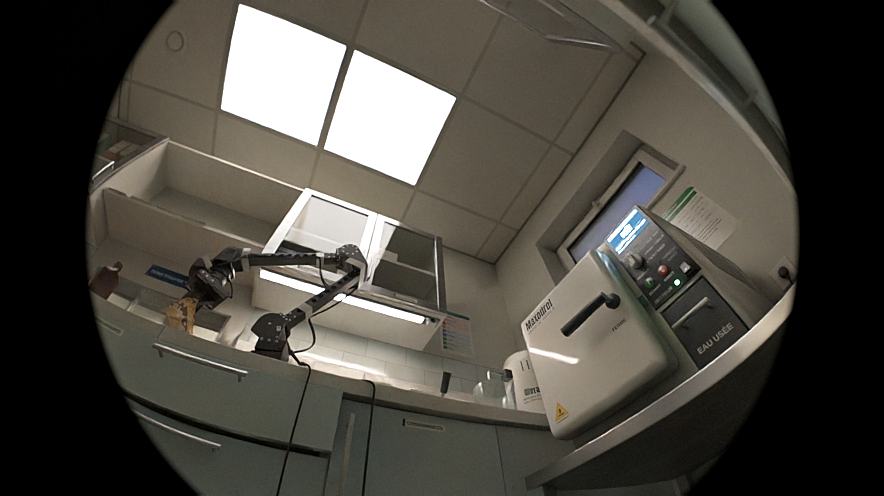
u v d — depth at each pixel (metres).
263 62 1.623
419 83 1.746
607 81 1.765
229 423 0.498
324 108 1.797
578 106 1.849
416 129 1.898
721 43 0.253
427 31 1.592
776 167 0.402
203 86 1.662
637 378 0.536
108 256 1.130
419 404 0.712
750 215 0.928
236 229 1.627
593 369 0.633
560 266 2.038
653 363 0.518
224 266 0.935
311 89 1.730
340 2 1.484
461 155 2.007
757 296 0.663
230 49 1.563
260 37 1.547
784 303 0.330
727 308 0.483
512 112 1.862
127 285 1.123
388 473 0.586
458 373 1.559
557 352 0.749
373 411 0.676
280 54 1.608
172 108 1.712
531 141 1.971
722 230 1.013
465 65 1.701
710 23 0.232
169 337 0.560
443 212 2.251
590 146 1.920
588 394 0.620
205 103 1.720
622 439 0.489
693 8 0.229
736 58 0.255
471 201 2.208
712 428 0.525
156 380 0.482
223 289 0.865
